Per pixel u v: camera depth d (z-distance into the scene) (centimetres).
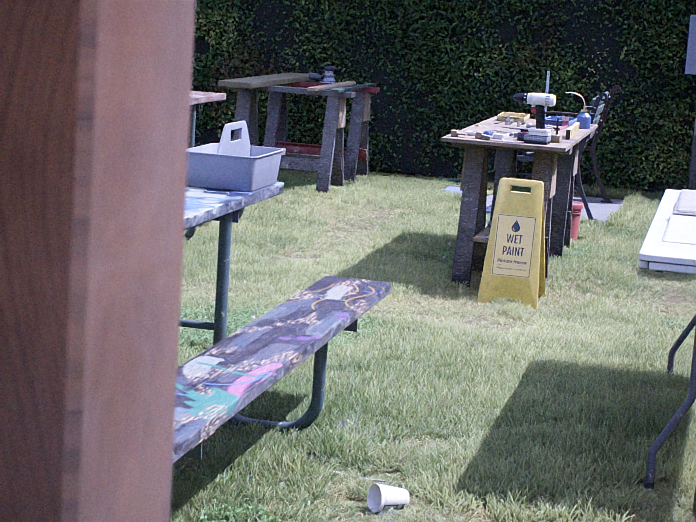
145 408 80.5
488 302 756.8
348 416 520.1
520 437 516.5
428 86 1287.3
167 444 84.5
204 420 357.9
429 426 525.6
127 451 78.6
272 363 417.0
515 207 759.3
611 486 470.9
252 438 496.3
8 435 72.7
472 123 1279.3
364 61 1296.7
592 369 619.0
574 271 860.9
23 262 71.3
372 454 492.9
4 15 69.8
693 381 471.7
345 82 1210.1
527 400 563.8
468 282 796.3
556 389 584.5
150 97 76.7
